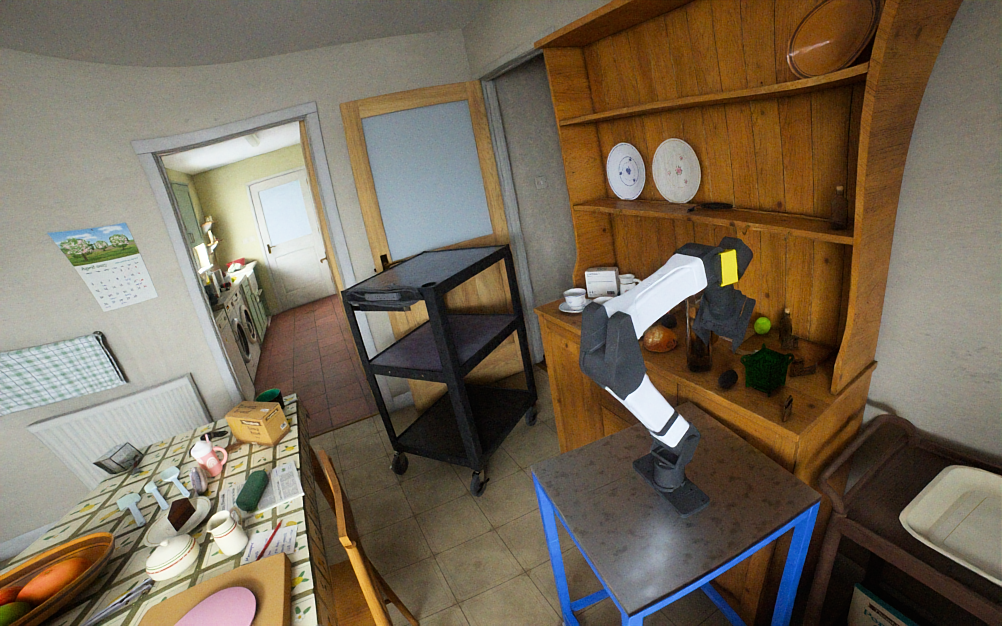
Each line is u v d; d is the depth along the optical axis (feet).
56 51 5.617
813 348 3.642
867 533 2.303
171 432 7.344
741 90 2.996
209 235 17.120
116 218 6.375
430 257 7.709
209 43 5.717
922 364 2.940
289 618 2.388
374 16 6.407
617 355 2.057
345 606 3.460
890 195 2.633
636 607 1.974
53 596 2.699
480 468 6.720
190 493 3.835
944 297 2.709
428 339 7.577
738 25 3.280
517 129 9.534
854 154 2.846
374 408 10.148
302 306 21.022
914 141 2.599
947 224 2.586
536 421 8.604
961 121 2.425
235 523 3.025
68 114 5.889
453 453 7.016
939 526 2.342
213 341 7.642
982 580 2.107
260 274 19.893
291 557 2.935
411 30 7.658
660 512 2.581
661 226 5.271
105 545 3.146
